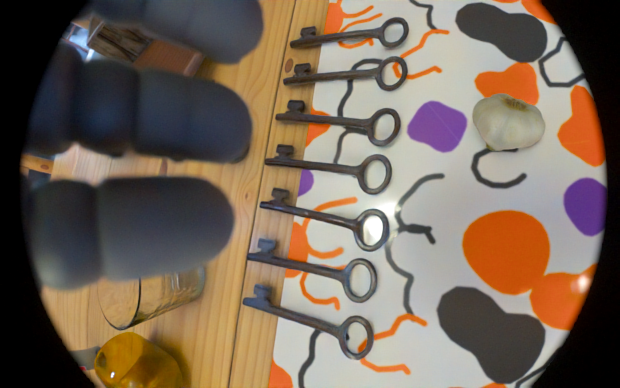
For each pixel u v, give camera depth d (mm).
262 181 275
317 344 217
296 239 243
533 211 169
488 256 176
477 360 166
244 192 283
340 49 260
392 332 194
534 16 184
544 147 171
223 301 269
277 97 287
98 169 441
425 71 219
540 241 163
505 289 168
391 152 220
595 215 148
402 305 195
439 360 176
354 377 199
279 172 268
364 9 256
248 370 243
